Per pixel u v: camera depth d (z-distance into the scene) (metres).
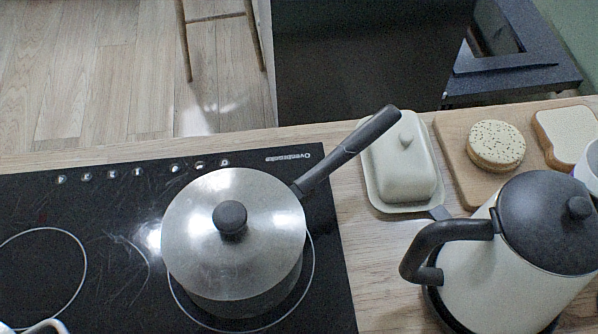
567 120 0.766
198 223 0.586
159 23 2.332
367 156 0.769
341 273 0.663
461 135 0.782
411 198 0.716
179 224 0.590
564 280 0.455
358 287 0.657
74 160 0.777
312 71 1.498
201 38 2.271
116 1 2.426
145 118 1.997
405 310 0.639
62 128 1.967
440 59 1.543
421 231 0.503
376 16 1.353
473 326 0.581
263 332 0.618
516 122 0.797
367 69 1.529
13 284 0.654
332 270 0.665
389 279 0.664
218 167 0.762
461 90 1.730
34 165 0.772
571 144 0.740
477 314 0.560
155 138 1.937
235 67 2.162
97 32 2.296
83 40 2.265
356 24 1.366
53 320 0.508
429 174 0.692
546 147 0.757
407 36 1.436
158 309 0.635
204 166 0.762
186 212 0.598
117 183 0.746
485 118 0.802
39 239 0.692
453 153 0.762
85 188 0.741
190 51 2.222
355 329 0.620
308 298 0.643
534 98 2.053
